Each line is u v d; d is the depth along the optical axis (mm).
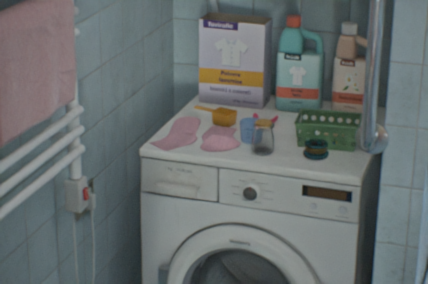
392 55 2146
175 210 2627
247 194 2513
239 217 2573
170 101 3156
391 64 2154
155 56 2975
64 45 2126
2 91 1891
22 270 2307
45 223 2393
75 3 2401
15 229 2248
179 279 2648
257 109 2886
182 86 3161
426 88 2148
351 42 2755
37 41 2010
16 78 1942
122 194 2856
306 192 2481
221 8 3024
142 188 2631
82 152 2329
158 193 2632
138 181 2969
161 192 2585
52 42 2072
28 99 2002
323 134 2577
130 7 2739
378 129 2208
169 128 2730
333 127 2557
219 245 2569
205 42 2863
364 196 2518
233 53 2848
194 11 3056
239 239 2544
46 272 2433
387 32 2888
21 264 2298
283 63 2814
